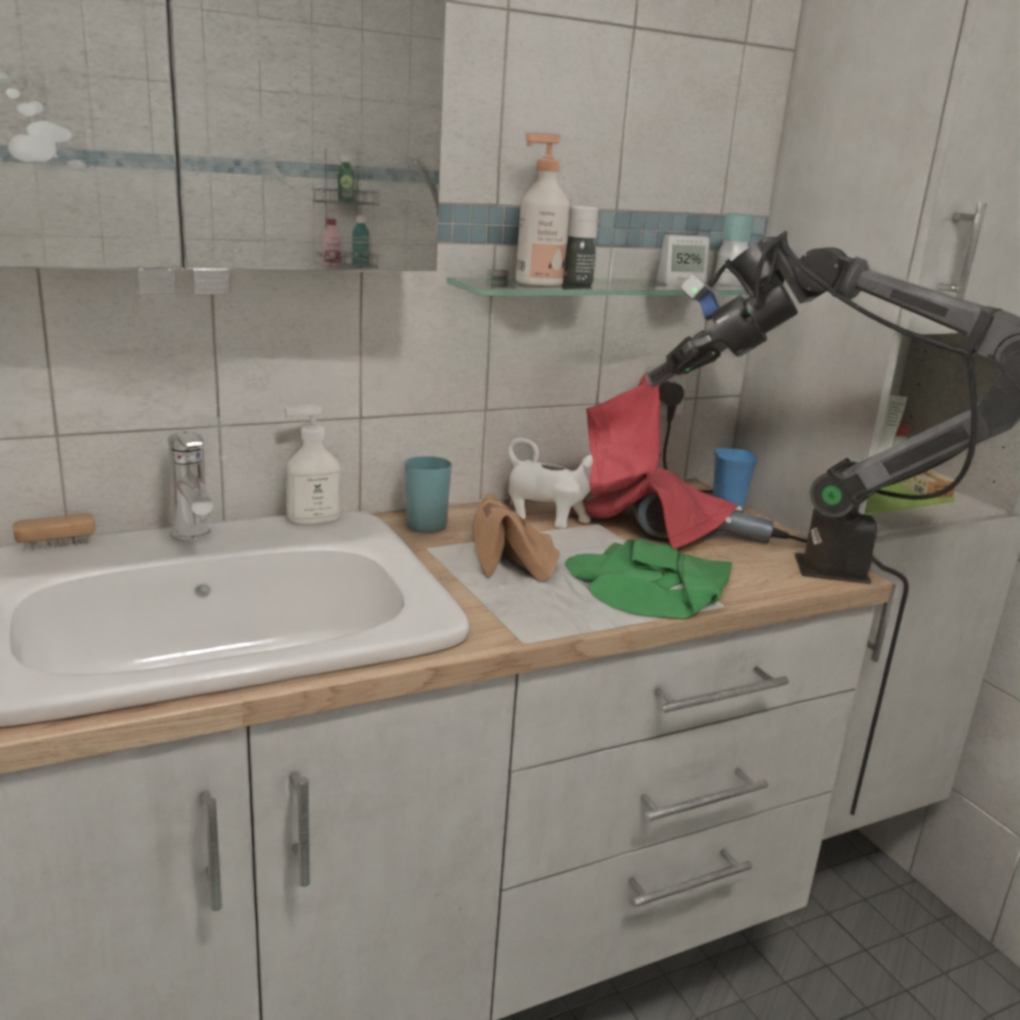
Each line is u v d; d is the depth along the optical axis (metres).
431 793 1.086
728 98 1.437
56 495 1.216
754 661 1.250
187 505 1.209
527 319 1.421
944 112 1.229
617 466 1.350
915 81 1.262
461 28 1.229
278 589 1.234
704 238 1.415
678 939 1.398
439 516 1.354
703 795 1.304
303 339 1.283
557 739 1.143
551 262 1.291
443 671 1.014
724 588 1.244
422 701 1.033
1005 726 1.735
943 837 1.890
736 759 1.307
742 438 1.661
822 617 1.279
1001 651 1.727
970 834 1.830
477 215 1.328
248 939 1.046
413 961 1.171
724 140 1.460
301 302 1.264
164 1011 1.030
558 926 1.268
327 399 1.329
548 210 1.263
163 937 0.995
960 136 1.233
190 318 1.210
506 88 1.282
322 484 1.287
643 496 1.349
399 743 1.040
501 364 1.429
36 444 1.184
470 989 1.236
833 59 1.386
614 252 1.445
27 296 1.121
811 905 1.880
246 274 1.220
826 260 1.192
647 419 1.348
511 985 1.269
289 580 1.235
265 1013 1.095
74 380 1.176
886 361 1.354
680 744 1.245
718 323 1.277
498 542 1.207
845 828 1.696
